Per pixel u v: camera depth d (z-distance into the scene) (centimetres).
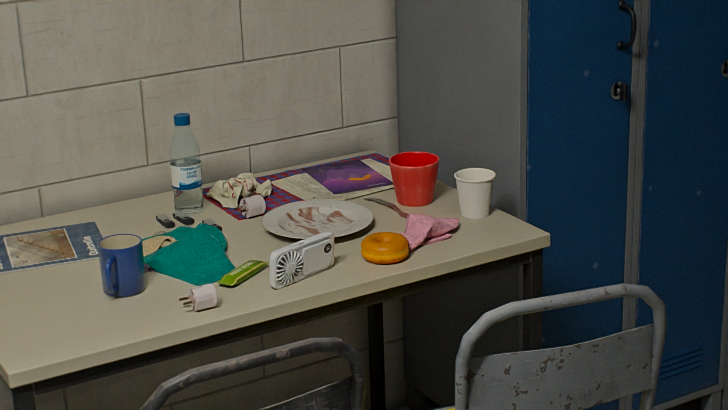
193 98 293.9
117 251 235.6
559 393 212.4
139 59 284.8
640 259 308.5
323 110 312.0
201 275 247.0
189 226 273.1
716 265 322.5
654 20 289.8
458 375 206.8
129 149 289.5
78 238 267.4
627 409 320.7
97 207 286.1
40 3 270.4
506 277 294.7
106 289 239.4
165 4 284.3
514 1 271.6
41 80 275.0
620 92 288.3
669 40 293.8
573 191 291.8
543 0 272.7
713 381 334.2
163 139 293.0
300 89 307.2
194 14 288.4
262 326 235.3
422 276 249.1
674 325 320.9
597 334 308.2
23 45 271.2
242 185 281.6
